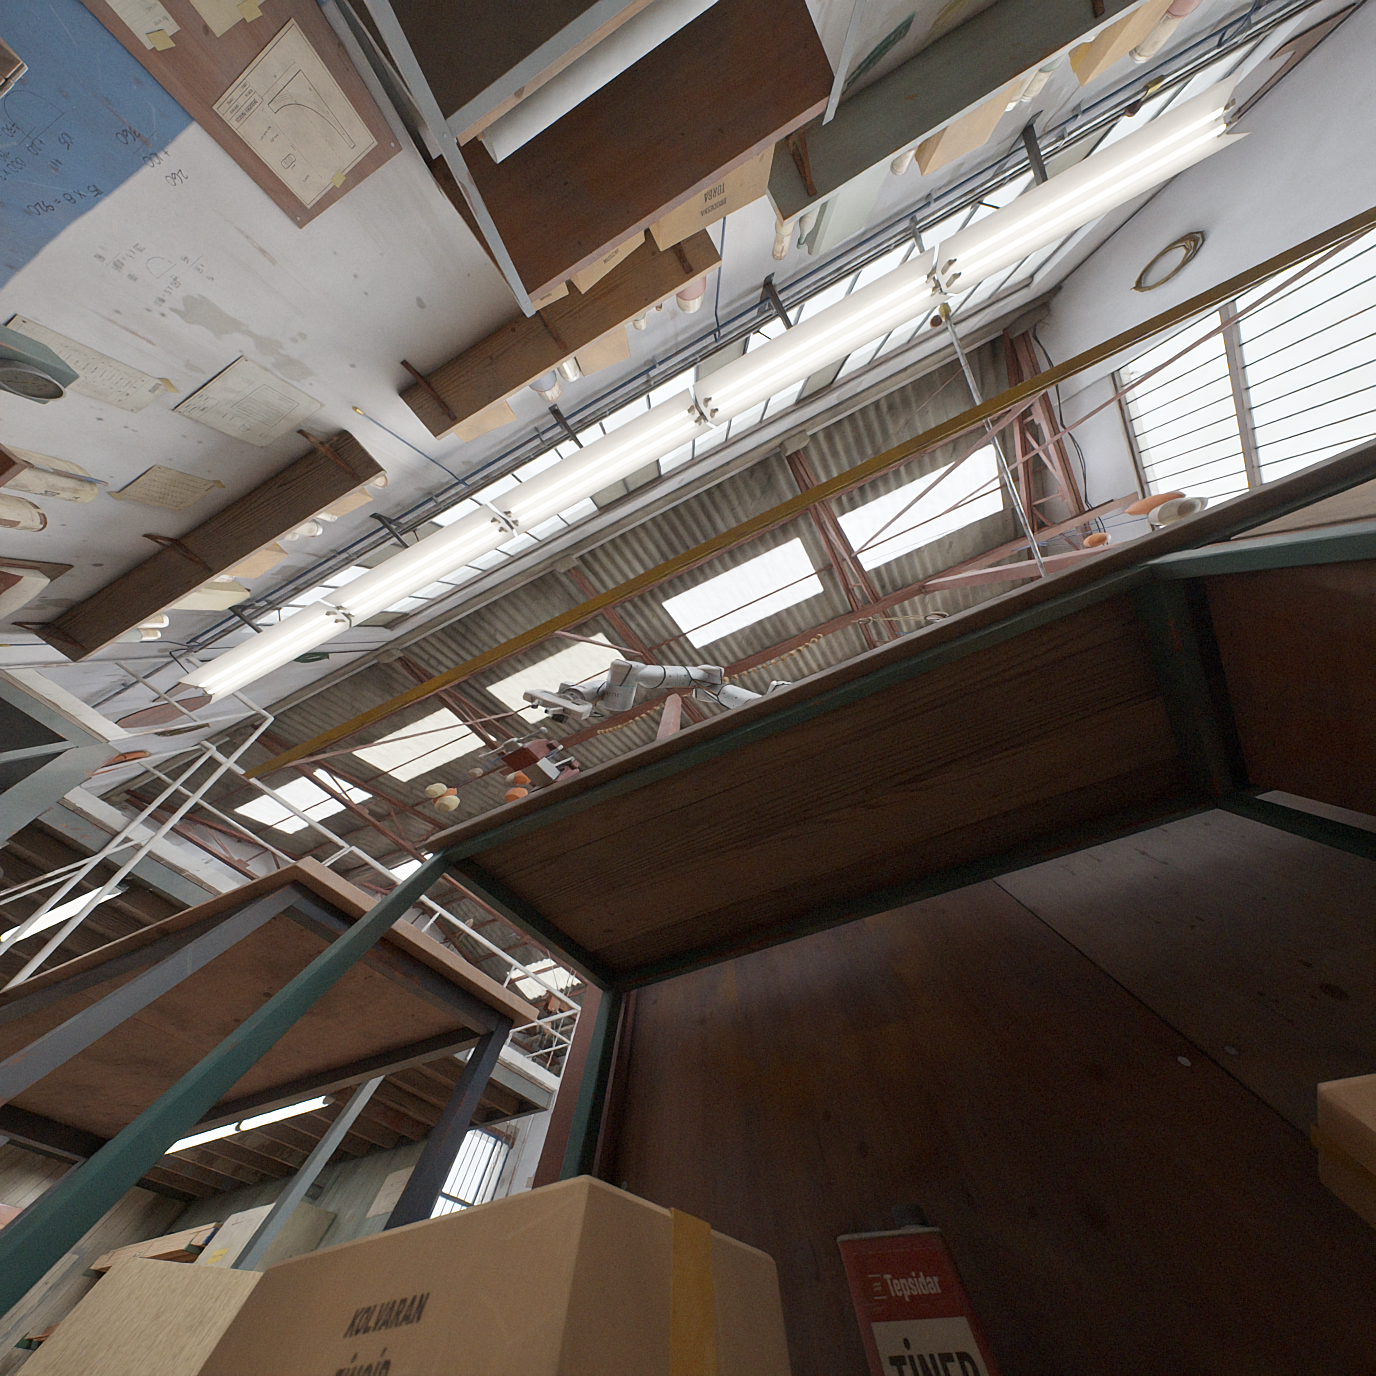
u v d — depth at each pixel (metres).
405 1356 0.194
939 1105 0.517
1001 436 4.672
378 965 0.746
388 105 0.920
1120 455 4.165
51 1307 3.576
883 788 0.694
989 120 1.459
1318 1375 0.295
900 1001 0.651
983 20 1.273
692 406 2.053
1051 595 0.566
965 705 0.633
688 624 5.666
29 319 0.990
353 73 0.853
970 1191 0.442
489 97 0.735
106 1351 0.875
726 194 1.156
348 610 2.503
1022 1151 0.452
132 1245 3.800
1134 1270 0.361
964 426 1.985
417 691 2.390
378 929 0.542
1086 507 4.786
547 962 8.899
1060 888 0.709
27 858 2.603
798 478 4.525
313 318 1.257
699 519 4.839
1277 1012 0.466
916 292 1.925
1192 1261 0.354
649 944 0.848
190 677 2.612
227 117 0.836
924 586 4.583
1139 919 0.613
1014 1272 0.386
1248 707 0.566
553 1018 4.695
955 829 0.731
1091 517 4.340
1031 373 4.037
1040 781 0.691
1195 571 0.478
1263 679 0.528
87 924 2.847
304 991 0.442
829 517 4.548
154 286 1.032
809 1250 0.453
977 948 0.676
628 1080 0.725
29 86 0.718
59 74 0.720
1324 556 0.381
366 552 2.662
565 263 1.098
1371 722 0.463
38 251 0.897
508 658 5.530
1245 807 0.626
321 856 7.686
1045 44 1.294
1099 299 3.427
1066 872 0.731
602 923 0.822
